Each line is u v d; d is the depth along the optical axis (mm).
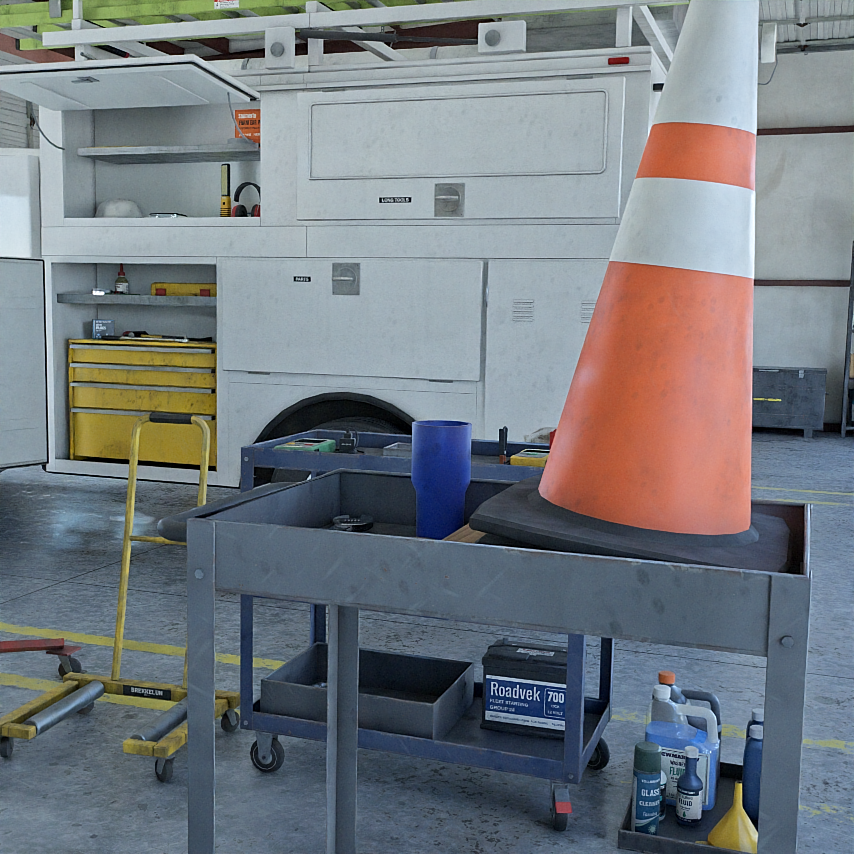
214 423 4852
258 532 1266
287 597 1262
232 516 1388
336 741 1758
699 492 1213
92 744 3133
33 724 2980
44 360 4963
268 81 4521
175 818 2696
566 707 2616
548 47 5155
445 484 1526
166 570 5161
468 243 4300
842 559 5686
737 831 2549
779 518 1434
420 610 1208
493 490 1625
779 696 1084
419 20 4294
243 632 2895
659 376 1211
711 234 1207
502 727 2929
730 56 1208
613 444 1226
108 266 5294
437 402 4411
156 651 3967
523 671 2897
